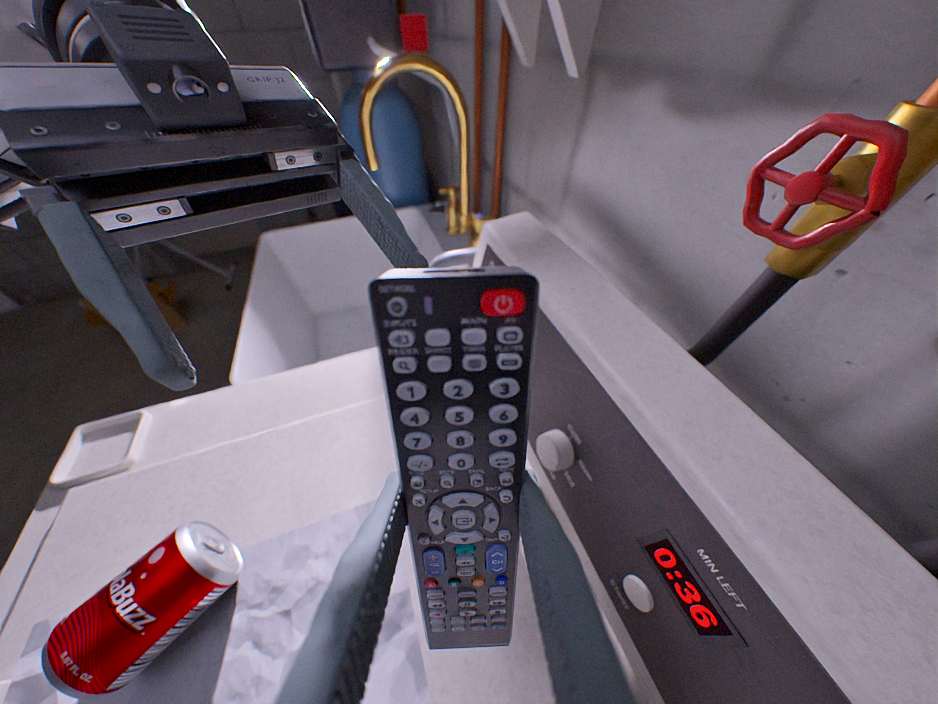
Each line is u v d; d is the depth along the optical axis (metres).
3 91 0.094
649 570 0.202
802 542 0.144
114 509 0.294
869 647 0.120
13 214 0.179
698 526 0.169
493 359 0.085
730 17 0.222
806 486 0.158
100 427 0.370
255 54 1.557
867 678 0.116
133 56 0.093
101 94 0.106
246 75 0.135
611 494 0.227
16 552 0.284
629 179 0.346
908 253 0.176
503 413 0.092
